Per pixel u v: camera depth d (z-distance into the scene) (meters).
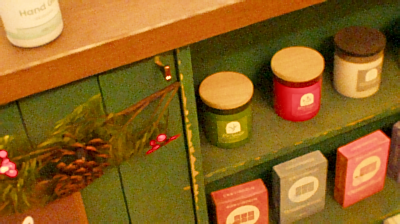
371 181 1.221
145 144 0.814
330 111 1.038
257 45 1.042
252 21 0.797
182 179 0.954
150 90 0.835
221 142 0.990
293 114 1.017
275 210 1.211
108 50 0.744
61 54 0.726
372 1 1.079
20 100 0.771
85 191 0.896
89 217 0.928
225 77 0.984
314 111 1.023
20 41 0.732
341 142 1.265
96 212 0.927
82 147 0.740
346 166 1.161
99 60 0.747
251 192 1.113
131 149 0.788
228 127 0.968
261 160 0.991
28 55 0.729
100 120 0.765
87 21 0.767
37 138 0.812
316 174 1.161
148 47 0.762
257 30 1.024
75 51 0.729
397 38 1.153
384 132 1.297
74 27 0.760
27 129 0.799
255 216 1.146
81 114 0.741
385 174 1.282
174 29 0.761
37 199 0.774
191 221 1.017
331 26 1.077
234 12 0.779
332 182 1.279
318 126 1.016
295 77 0.969
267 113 1.048
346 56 1.011
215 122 0.969
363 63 1.009
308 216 1.225
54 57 0.724
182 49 0.808
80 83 0.788
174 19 0.755
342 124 1.015
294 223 1.216
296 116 1.019
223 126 0.968
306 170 1.144
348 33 1.036
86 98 0.805
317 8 1.043
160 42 0.764
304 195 1.184
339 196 1.227
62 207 0.879
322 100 1.058
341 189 1.210
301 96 0.992
